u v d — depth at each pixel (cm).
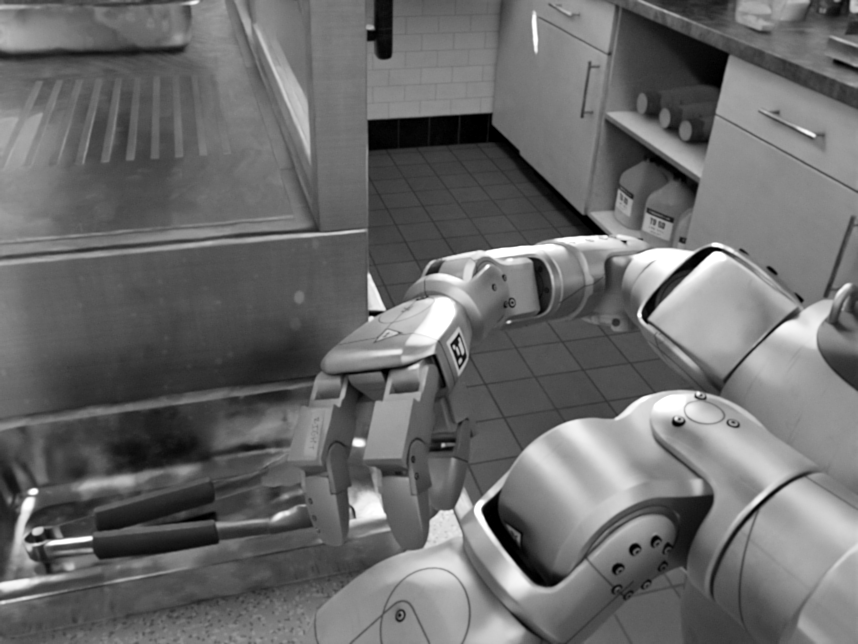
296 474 61.8
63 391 63.4
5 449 57.6
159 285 60.8
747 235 207.5
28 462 58.9
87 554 54.6
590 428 28.1
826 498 25.1
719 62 278.4
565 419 211.8
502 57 362.7
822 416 38.7
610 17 261.7
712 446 27.3
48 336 60.5
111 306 60.6
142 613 52.0
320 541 49.2
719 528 25.9
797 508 24.9
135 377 64.5
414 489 41.1
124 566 47.2
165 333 63.1
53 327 60.2
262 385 62.5
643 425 29.4
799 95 183.7
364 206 61.9
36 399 63.1
